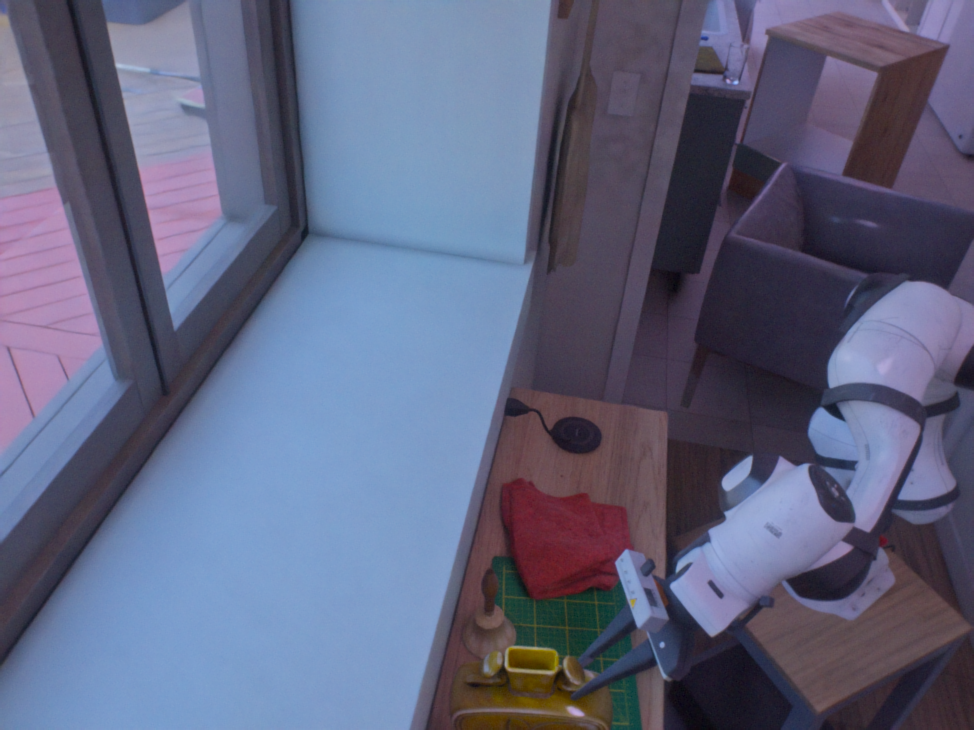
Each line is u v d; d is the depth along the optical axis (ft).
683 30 6.577
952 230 9.204
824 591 2.972
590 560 4.343
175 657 2.874
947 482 4.197
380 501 3.477
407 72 4.415
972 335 3.475
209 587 3.104
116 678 2.804
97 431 3.275
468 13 4.167
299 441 3.731
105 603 3.028
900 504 4.265
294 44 4.444
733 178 14.466
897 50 12.288
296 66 4.517
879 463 3.184
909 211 9.317
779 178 9.618
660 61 6.800
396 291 4.715
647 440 5.383
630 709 3.915
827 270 8.104
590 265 8.096
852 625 4.958
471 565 4.532
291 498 3.465
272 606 3.053
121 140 3.120
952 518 8.345
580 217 6.047
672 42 6.692
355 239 5.128
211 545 3.256
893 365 3.179
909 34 12.959
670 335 11.091
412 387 4.064
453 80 4.392
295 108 4.640
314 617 3.025
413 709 2.769
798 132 14.623
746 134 13.992
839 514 2.681
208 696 2.770
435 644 3.060
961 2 17.644
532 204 4.920
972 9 16.648
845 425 4.519
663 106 6.972
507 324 4.518
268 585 3.123
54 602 3.022
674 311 11.543
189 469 3.565
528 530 4.554
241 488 3.495
